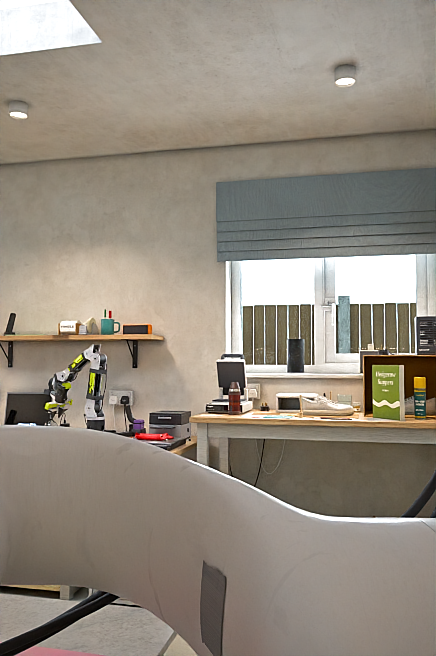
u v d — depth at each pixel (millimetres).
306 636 162
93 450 226
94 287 3754
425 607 160
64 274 3806
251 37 2416
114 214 3754
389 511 3276
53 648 833
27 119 3232
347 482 3336
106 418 3683
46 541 233
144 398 3635
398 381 2746
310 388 3413
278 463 3400
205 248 3605
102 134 3439
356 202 3371
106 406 3687
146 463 220
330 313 3585
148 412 3624
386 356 3077
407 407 3023
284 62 2615
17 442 225
